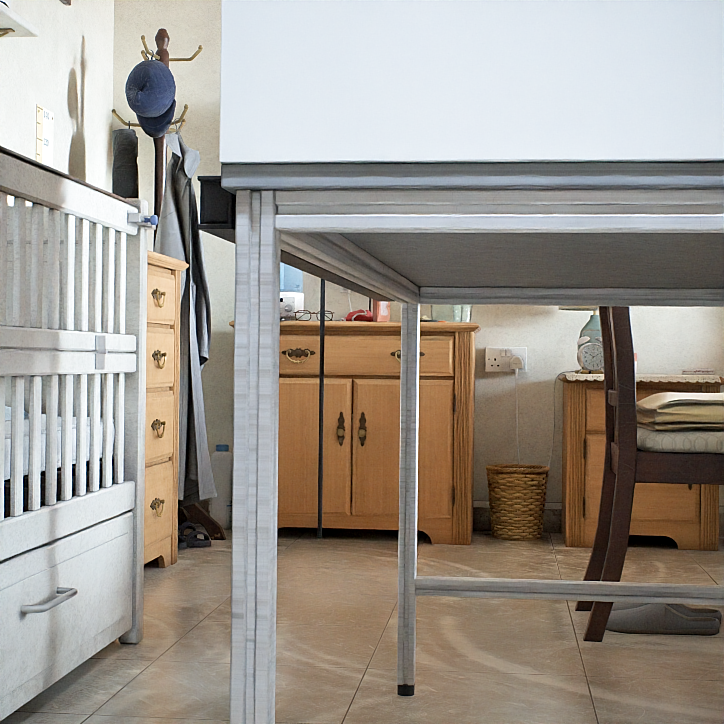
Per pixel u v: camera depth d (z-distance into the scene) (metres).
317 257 1.442
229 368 5.101
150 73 4.567
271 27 1.075
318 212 1.094
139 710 2.390
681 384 4.524
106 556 2.723
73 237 2.514
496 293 2.497
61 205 2.425
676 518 4.529
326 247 1.372
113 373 2.956
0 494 2.164
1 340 2.144
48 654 2.381
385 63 1.064
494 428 4.997
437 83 1.059
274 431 1.111
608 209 1.066
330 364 4.635
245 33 1.077
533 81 1.050
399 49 1.063
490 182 1.060
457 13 1.057
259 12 1.076
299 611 3.348
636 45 1.041
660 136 1.038
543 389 4.979
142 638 2.968
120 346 2.808
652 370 4.938
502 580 2.500
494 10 1.054
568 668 2.759
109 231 2.748
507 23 1.052
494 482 4.745
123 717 2.342
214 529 4.644
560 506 4.961
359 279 1.799
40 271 2.338
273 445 1.100
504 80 1.053
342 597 3.553
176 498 4.114
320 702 2.462
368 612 3.346
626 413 3.020
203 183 1.145
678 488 4.528
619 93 1.042
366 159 1.066
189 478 4.580
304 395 4.645
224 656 2.832
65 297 2.492
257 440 1.093
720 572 4.053
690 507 4.524
